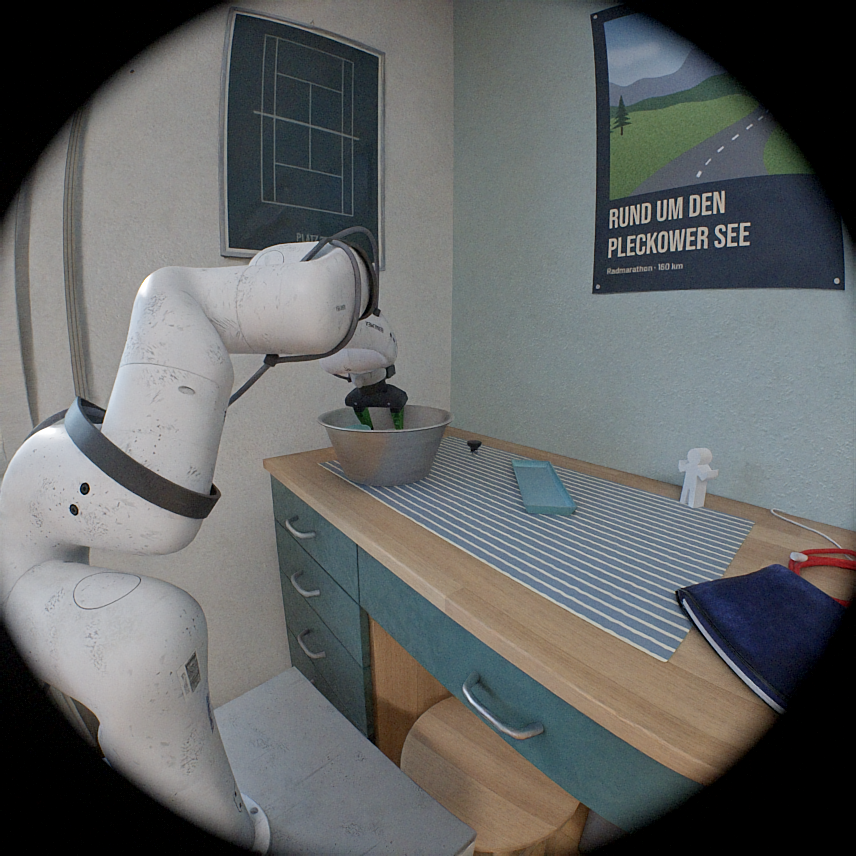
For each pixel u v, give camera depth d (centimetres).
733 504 71.8
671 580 49.2
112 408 26.0
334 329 36.3
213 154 82.4
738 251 68.6
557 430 107.0
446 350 134.3
